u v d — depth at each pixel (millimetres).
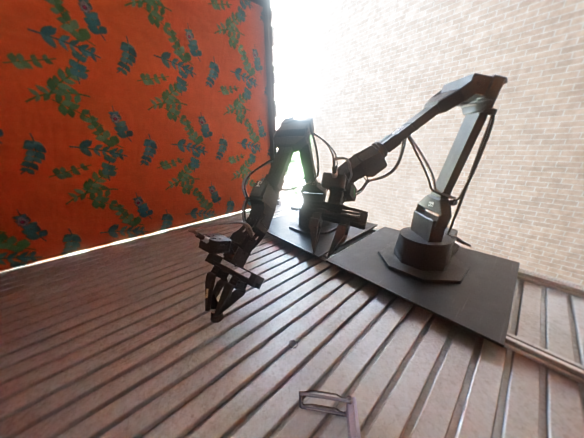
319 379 339
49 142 666
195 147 952
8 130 610
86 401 315
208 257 491
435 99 464
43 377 351
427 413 289
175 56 825
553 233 3023
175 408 308
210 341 416
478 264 580
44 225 702
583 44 2504
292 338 407
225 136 1030
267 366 367
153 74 794
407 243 560
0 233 645
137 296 534
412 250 551
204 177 1011
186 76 865
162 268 656
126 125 778
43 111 643
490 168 3359
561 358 336
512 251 3392
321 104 5484
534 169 3017
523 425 275
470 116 477
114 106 744
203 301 516
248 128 1100
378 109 4440
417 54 3723
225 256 450
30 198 668
